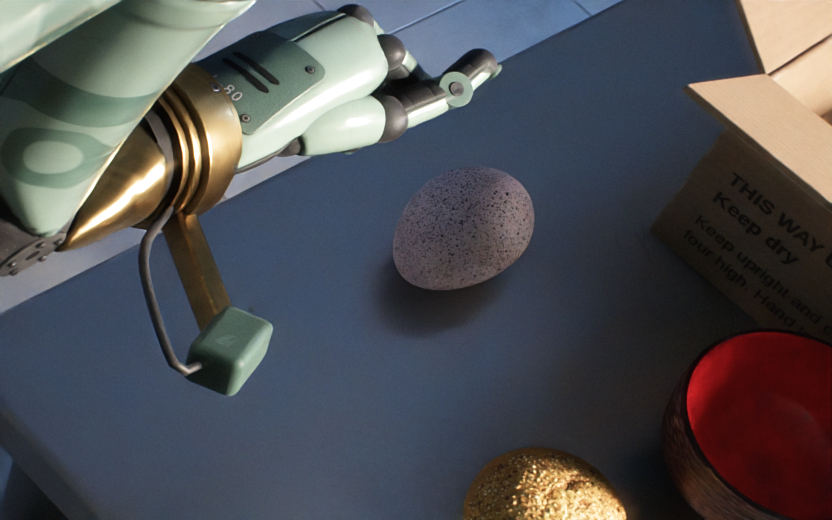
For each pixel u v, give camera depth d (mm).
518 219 847
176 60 448
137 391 795
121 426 783
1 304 1794
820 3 854
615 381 870
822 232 852
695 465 780
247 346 548
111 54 438
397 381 836
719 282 919
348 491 793
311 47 613
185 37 435
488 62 656
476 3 2240
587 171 949
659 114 989
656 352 887
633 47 1016
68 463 765
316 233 875
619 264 916
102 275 827
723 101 737
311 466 796
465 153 933
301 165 899
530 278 894
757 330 826
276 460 793
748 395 858
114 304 820
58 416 777
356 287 862
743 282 907
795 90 891
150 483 770
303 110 606
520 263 898
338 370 831
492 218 838
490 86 967
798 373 851
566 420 848
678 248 926
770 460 851
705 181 887
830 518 826
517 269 896
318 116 612
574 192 937
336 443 807
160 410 793
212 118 566
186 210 578
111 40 433
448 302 872
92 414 782
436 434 824
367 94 626
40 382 785
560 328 880
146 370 803
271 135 601
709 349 811
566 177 942
